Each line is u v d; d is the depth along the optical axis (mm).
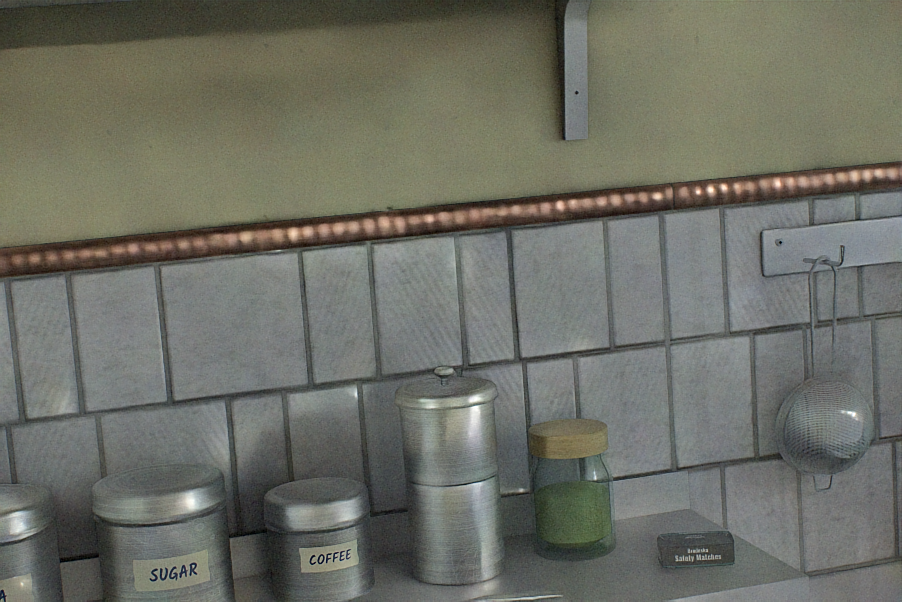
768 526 1286
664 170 1234
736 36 1238
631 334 1234
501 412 1212
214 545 1057
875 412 1303
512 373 1211
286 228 1147
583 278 1218
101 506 1046
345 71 1157
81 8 1102
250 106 1141
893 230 1282
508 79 1191
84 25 1103
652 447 1250
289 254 1154
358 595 1100
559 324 1217
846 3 1261
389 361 1183
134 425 1137
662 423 1250
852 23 1264
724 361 1259
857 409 1296
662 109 1228
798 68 1256
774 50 1248
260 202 1151
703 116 1238
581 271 1217
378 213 1168
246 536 1167
